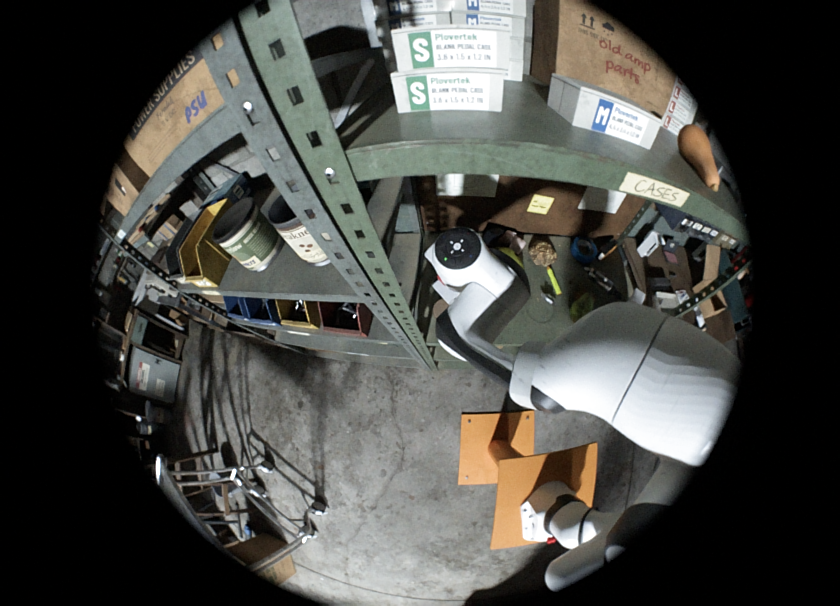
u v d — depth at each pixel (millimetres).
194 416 1247
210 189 615
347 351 1002
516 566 564
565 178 142
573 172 135
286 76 79
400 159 148
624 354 111
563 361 159
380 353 983
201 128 92
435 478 1035
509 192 649
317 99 99
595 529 159
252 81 74
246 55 55
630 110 103
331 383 1402
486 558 657
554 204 658
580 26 107
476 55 116
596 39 114
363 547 764
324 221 209
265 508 871
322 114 109
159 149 110
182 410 1267
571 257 748
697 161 100
